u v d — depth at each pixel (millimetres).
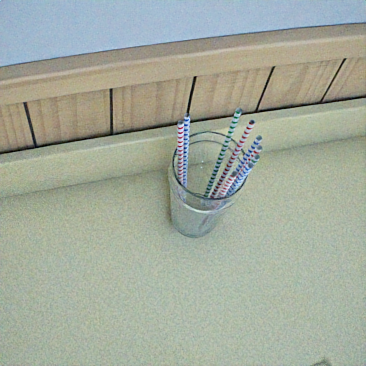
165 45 554
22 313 663
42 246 701
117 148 677
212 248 724
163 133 684
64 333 659
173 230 729
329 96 729
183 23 538
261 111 723
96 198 736
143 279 698
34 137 655
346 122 764
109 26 515
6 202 720
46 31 499
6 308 663
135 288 692
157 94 630
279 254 730
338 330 695
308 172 786
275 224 748
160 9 511
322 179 784
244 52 568
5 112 587
